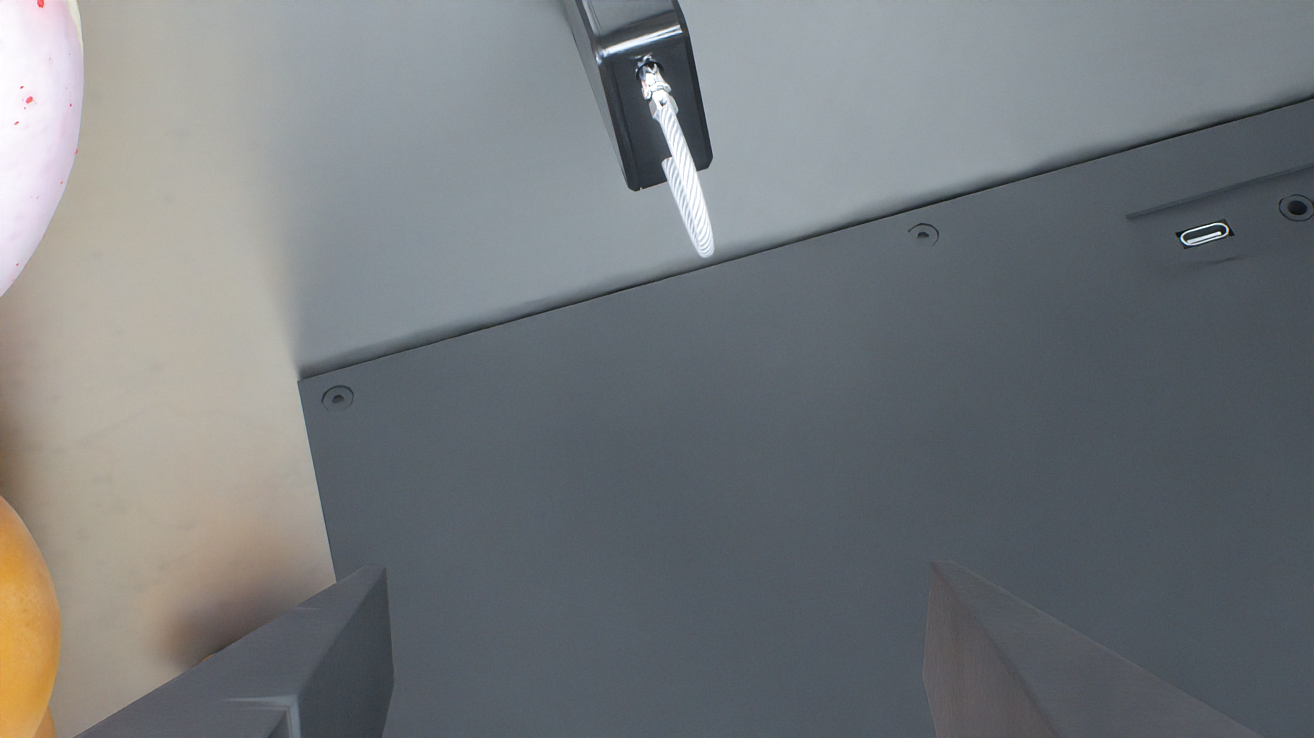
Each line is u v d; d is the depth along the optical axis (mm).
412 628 296
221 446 339
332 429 320
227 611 381
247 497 353
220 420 333
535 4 278
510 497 309
